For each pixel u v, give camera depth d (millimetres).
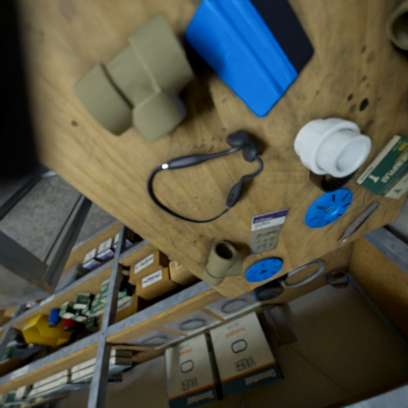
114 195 204
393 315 567
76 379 717
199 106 164
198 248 303
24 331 1036
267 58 147
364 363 599
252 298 676
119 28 119
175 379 770
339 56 161
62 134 153
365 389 562
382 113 211
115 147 171
